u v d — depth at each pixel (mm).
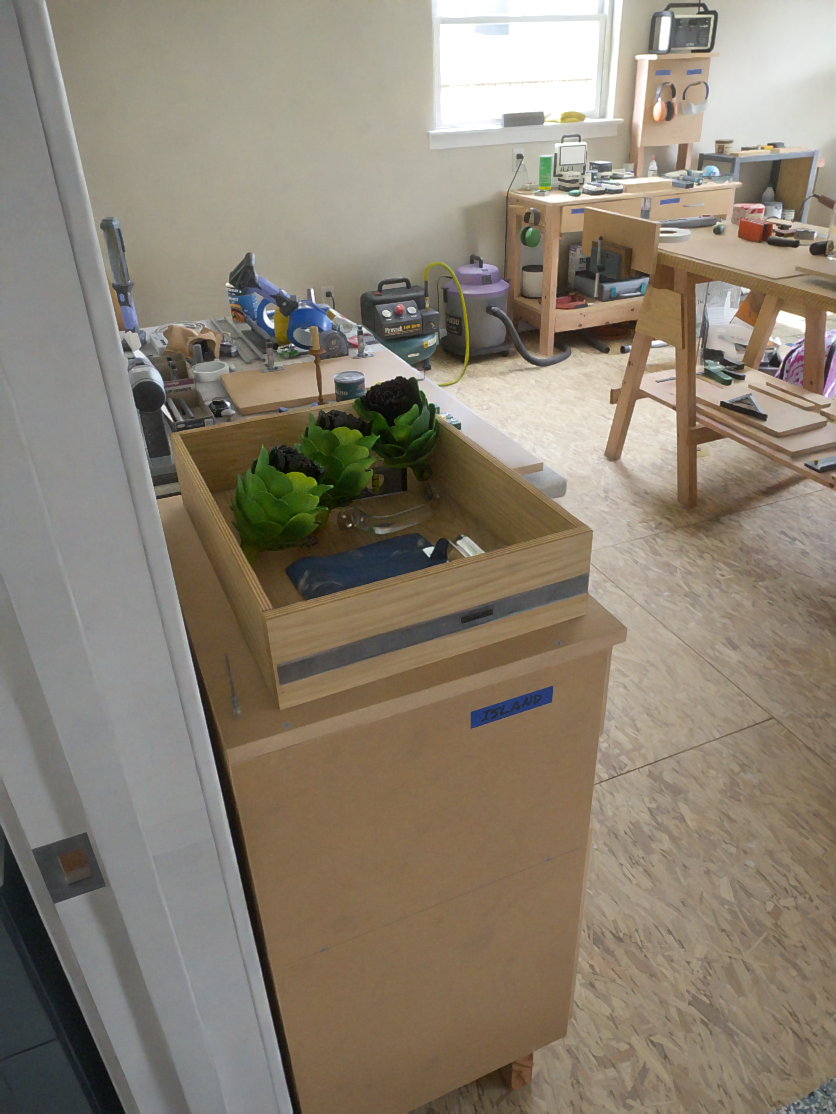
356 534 1065
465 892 1003
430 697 822
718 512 2941
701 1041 1366
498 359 4533
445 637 841
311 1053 1034
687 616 2402
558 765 958
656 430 3603
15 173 388
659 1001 1426
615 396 3224
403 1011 1073
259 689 823
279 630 750
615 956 1500
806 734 1972
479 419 1700
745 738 1967
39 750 540
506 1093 1307
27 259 406
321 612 760
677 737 1977
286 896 877
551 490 1533
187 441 1130
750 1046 1357
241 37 3720
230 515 1122
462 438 1078
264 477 933
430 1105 1296
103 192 3790
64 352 433
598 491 3113
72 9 3435
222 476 1176
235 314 2540
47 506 467
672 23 4269
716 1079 1315
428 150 4282
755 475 3189
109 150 3722
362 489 1039
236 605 899
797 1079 1311
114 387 457
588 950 1512
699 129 4688
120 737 560
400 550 1015
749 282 2379
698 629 2346
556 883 1075
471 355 4422
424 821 909
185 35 3633
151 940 648
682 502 2997
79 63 3530
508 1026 1204
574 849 1054
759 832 1729
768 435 2676
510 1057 1252
